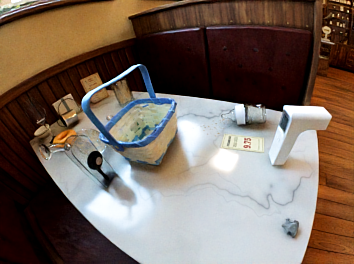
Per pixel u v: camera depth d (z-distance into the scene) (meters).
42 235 0.493
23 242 0.316
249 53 0.664
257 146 0.382
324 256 0.502
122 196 0.328
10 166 0.552
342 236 0.545
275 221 0.230
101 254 0.419
